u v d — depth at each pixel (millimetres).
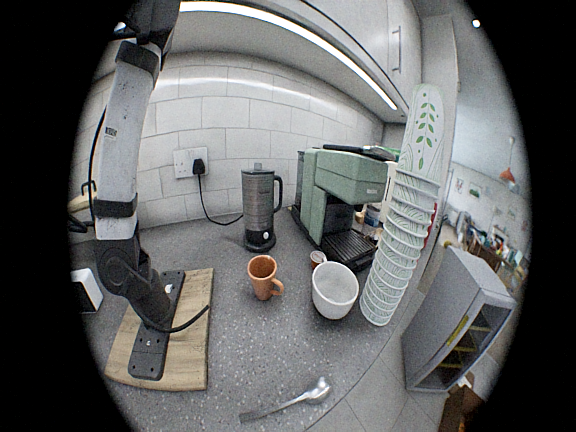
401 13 301
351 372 151
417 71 497
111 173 58
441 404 339
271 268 267
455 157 3137
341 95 645
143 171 298
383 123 909
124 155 70
